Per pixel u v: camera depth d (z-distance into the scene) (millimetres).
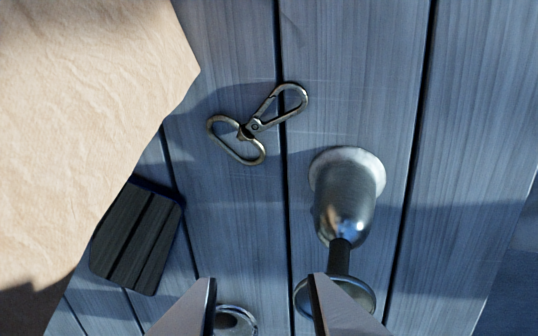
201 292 138
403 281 374
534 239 561
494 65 248
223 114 298
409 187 322
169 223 365
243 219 362
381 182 311
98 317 508
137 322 500
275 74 280
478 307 379
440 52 250
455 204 315
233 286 419
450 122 276
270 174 329
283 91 287
